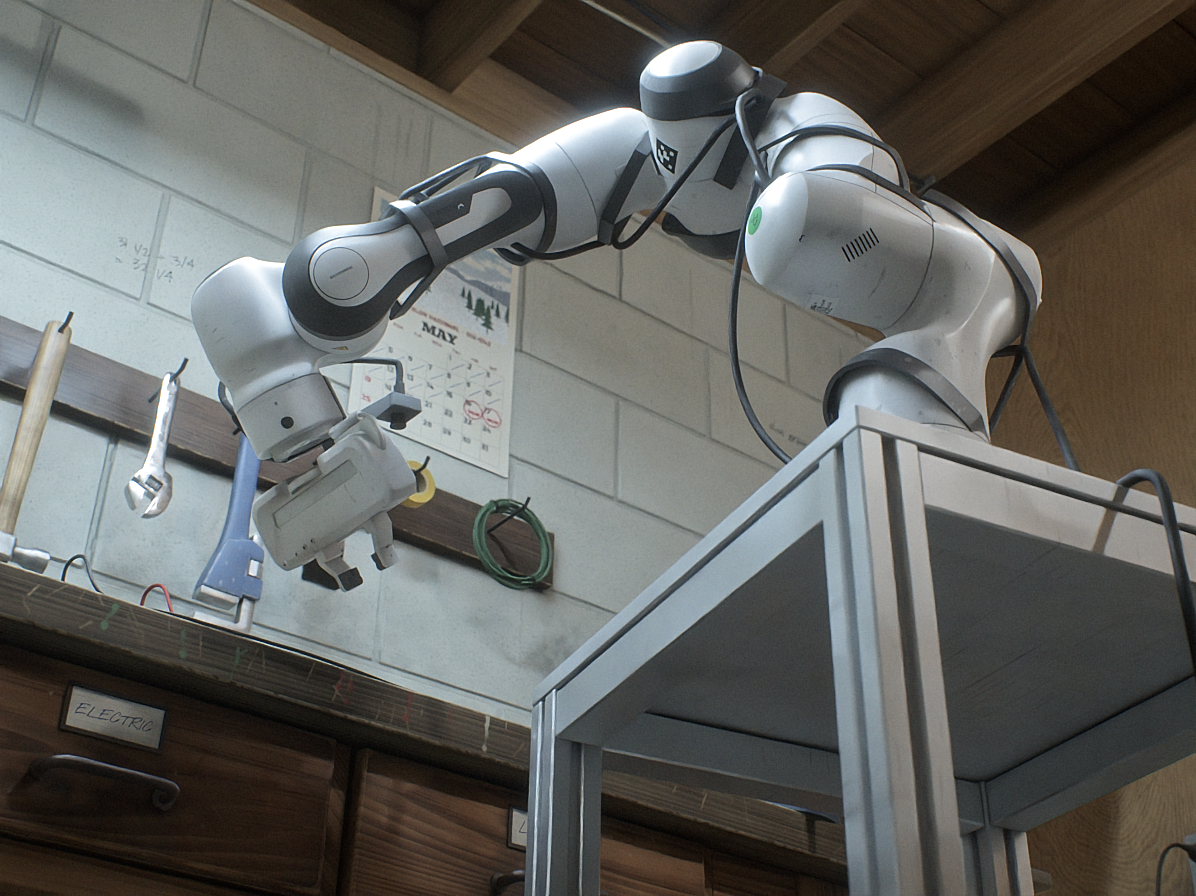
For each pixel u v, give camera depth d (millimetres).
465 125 2736
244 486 2013
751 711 1196
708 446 2777
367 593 2179
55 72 2223
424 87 2712
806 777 1231
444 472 2362
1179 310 2740
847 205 1235
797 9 2669
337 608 2137
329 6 2751
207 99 2382
